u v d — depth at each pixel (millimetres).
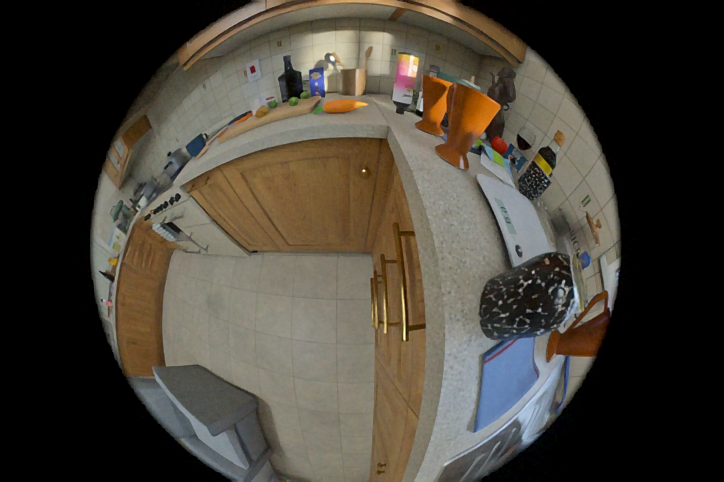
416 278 272
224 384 498
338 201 556
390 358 399
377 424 374
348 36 182
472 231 145
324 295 986
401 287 227
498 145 258
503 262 128
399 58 145
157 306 578
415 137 237
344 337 870
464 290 116
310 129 264
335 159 395
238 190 443
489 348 87
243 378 631
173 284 864
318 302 964
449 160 197
